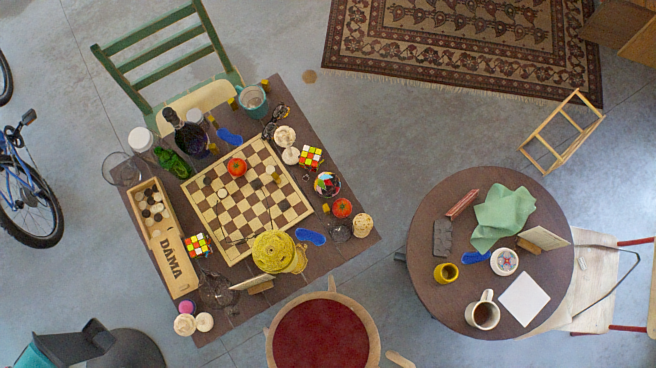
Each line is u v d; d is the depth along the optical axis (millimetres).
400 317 2120
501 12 2466
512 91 2360
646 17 2086
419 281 1430
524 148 2297
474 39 2426
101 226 2215
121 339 2081
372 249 2190
